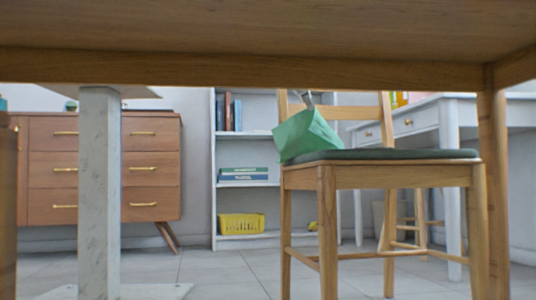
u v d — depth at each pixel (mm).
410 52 1062
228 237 2591
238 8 778
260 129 2953
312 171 1038
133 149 2401
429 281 1686
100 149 1409
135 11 782
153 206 2401
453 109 1697
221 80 1043
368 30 903
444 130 1699
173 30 881
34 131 2315
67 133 2303
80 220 1398
